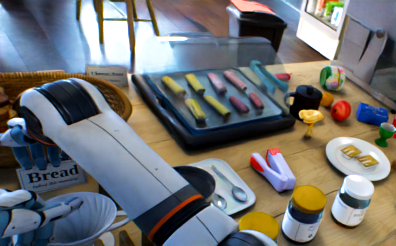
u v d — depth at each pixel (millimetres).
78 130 441
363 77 1354
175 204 426
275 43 2941
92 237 521
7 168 680
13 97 832
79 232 583
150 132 854
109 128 450
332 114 1123
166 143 838
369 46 1303
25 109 436
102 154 432
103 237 601
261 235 432
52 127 441
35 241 437
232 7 2757
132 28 2628
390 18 1240
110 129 449
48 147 629
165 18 3397
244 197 751
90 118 460
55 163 620
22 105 442
